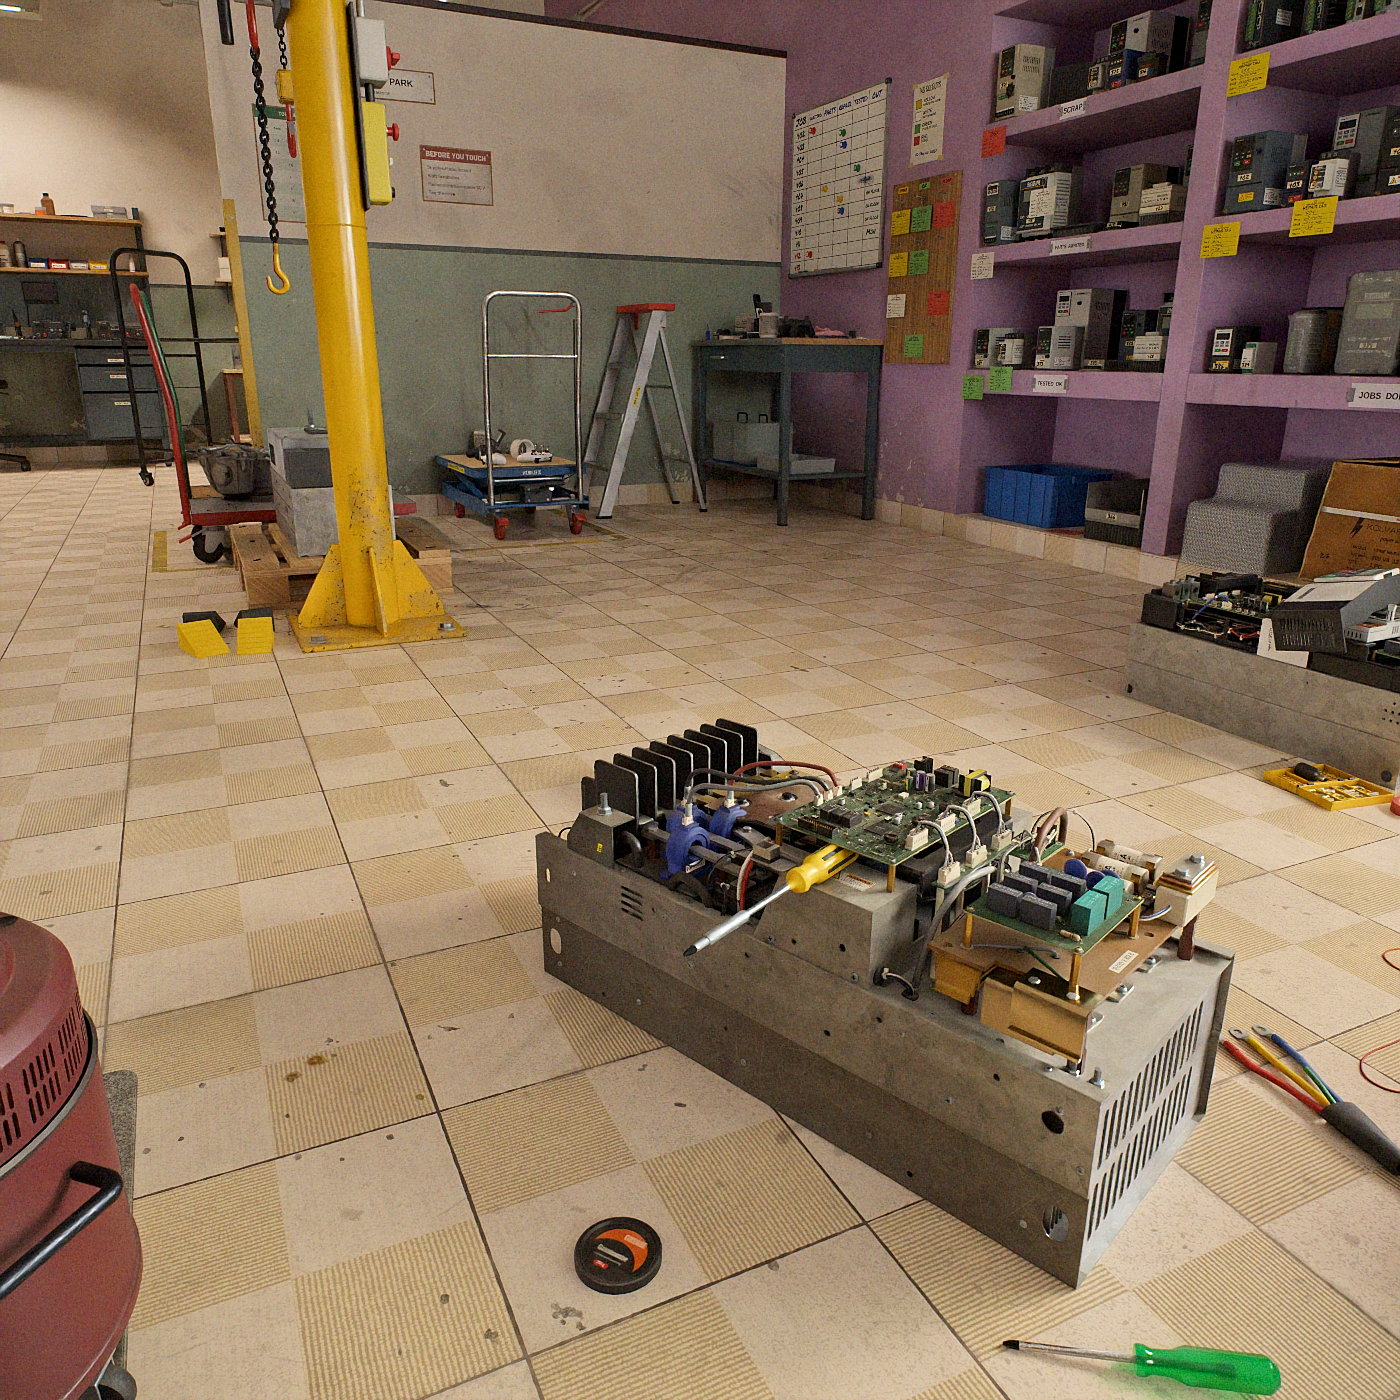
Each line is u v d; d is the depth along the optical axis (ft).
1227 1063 3.757
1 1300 1.932
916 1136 3.104
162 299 24.472
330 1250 2.949
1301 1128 3.441
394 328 15.556
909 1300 2.803
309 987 4.175
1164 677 7.506
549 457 15.140
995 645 9.230
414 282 15.500
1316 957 4.429
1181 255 10.921
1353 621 6.233
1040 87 12.786
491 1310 2.766
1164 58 11.140
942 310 14.226
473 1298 2.801
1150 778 6.314
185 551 13.398
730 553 13.494
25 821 5.640
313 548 10.492
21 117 22.470
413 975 4.260
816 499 17.805
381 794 6.015
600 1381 2.576
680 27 20.011
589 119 15.925
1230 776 6.352
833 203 16.227
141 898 4.849
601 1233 2.981
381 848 5.356
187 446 25.500
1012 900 2.878
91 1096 2.342
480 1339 2.684
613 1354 2.646
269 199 8.504
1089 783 6.234
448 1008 4.046
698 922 3.544
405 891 4.928
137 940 4.502
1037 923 2.842
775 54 16.830
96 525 15.386
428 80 14.841
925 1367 2.617
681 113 16.489
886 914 3.086
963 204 13.723
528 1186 3.180
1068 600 10.975
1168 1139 3.317
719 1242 2.983
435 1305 2.780
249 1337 2.686
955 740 6.924
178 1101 3.533
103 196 23.458
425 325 15.729
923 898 3.282
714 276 17.451
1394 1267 2.915
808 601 10.856
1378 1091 3.618
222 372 25.274
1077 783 6.233
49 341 21.749
